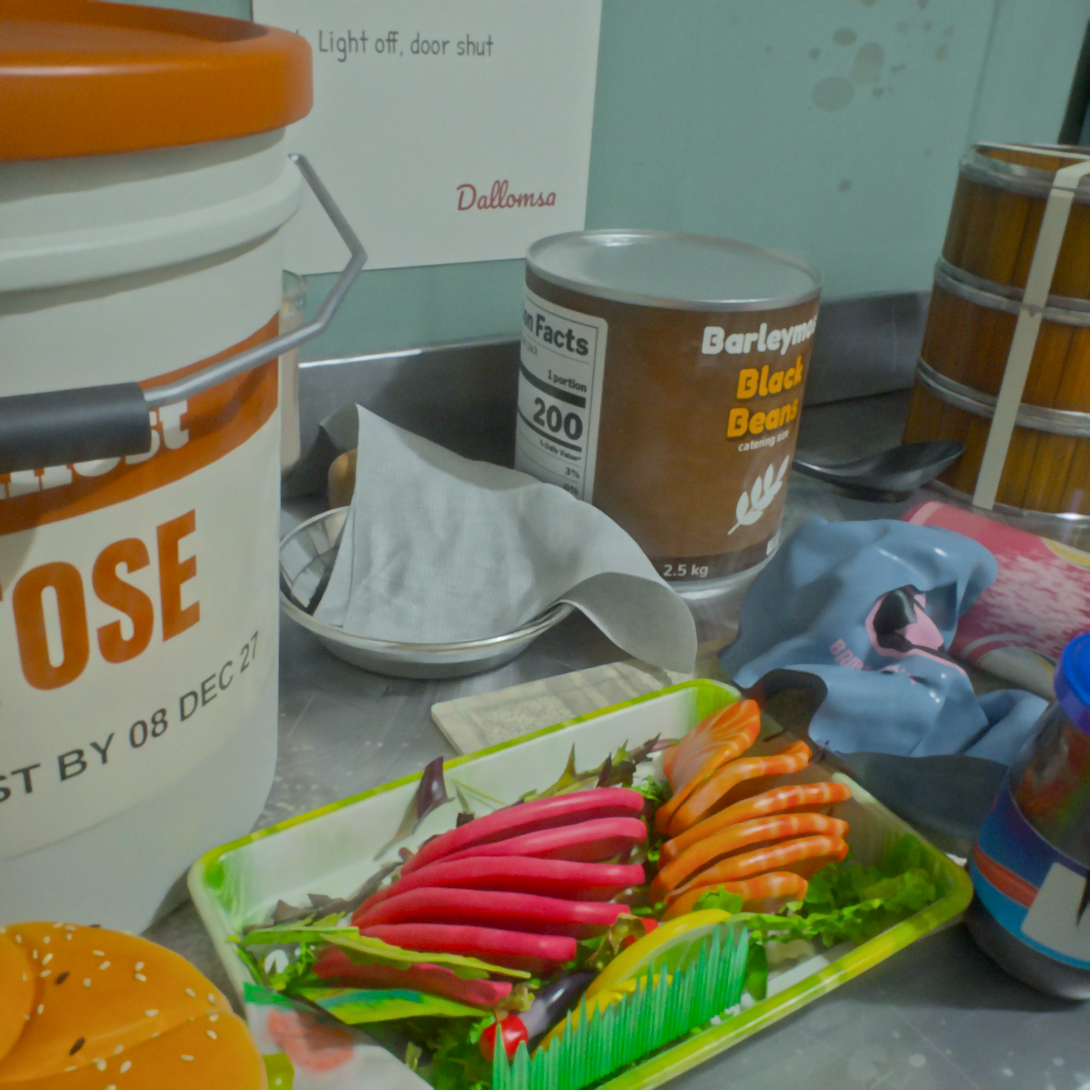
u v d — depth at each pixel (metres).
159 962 0.271
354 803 0.400
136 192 0.274
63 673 0.310
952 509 0.544
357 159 0.645
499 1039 0.281
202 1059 0.246
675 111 0.746
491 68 0.665
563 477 0.597
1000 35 0.875
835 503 0.721
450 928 0.327
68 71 0.243
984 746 0.432
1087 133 0.937
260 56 0.293
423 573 0.579
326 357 0.653
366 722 0.485
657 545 0.593
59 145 0.246
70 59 0.245
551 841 0.364
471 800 0.423
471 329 0.732
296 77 0.316
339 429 0.663
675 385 0.555
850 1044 0.354
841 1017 0.363
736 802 0.425
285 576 0.546
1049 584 0.498
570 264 0.597
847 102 0.821
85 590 0.304
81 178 0.261
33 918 0.339
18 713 0.306
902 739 0.436
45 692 0.308
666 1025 0.317
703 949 0.311
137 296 0.285
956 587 0.480
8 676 0.299
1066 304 0.663
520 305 0.744
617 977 0.309
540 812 0.380
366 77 0.628
